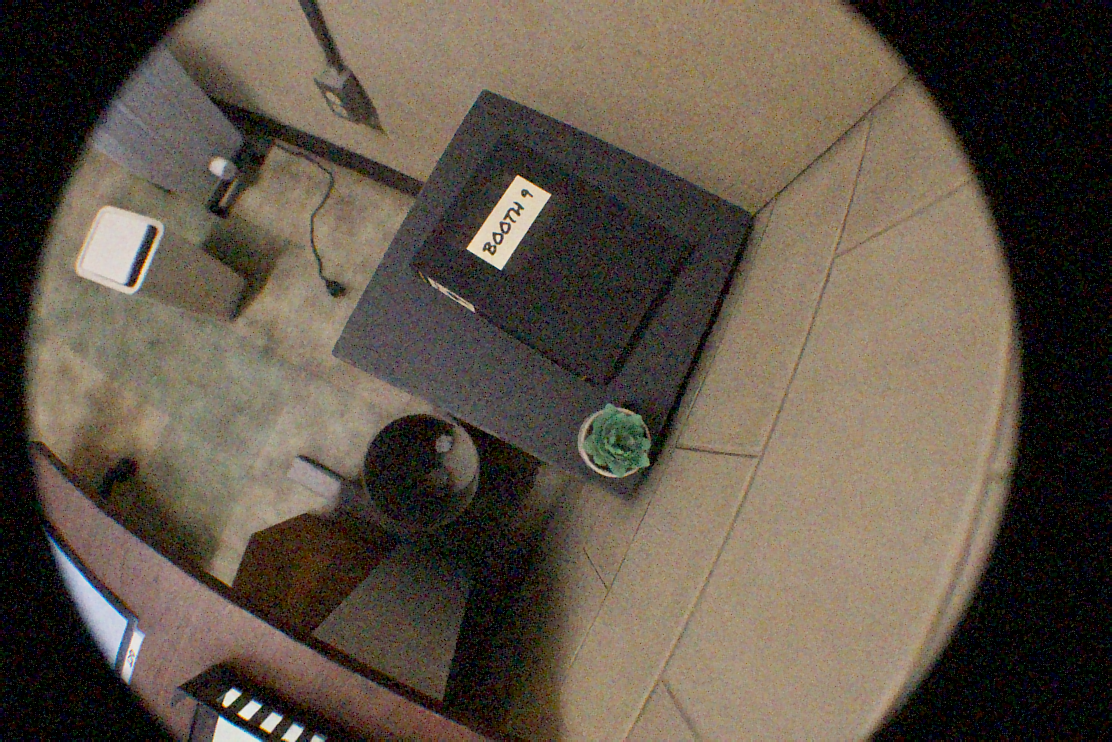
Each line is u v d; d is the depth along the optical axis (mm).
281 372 1168
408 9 579
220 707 344
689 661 314
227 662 400
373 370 577
